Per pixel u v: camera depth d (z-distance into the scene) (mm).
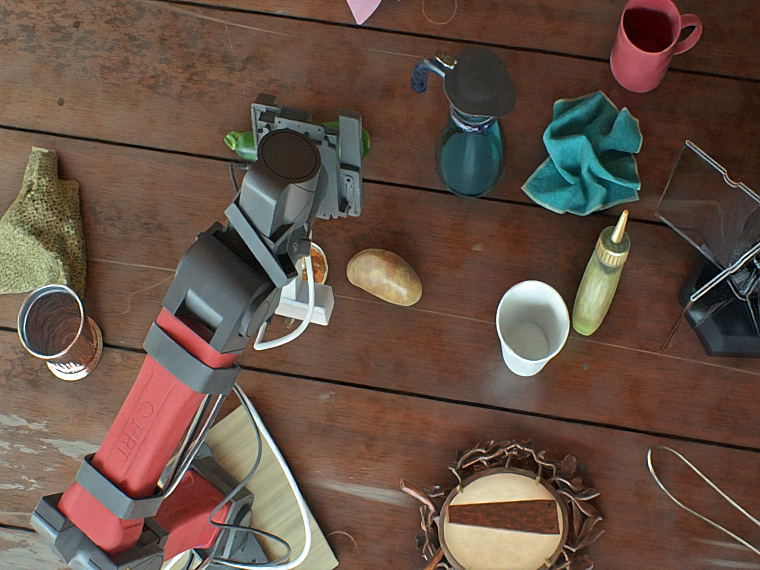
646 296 1524
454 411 1489
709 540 1433
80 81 1641
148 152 1605
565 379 1496
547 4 1653
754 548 1307
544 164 1581
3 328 1545
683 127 1593
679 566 1425
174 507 1177
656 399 1485
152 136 1613
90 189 1592
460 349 1511
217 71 1639
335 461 1475
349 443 1481
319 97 1622
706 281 1480
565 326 1410
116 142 1613
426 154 1593
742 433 1469
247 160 1598
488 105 1386
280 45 1648
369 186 1581
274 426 1490
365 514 1455
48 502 1001
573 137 1551
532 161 1585
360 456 1476
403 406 1493
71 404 1507
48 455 1488
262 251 994
